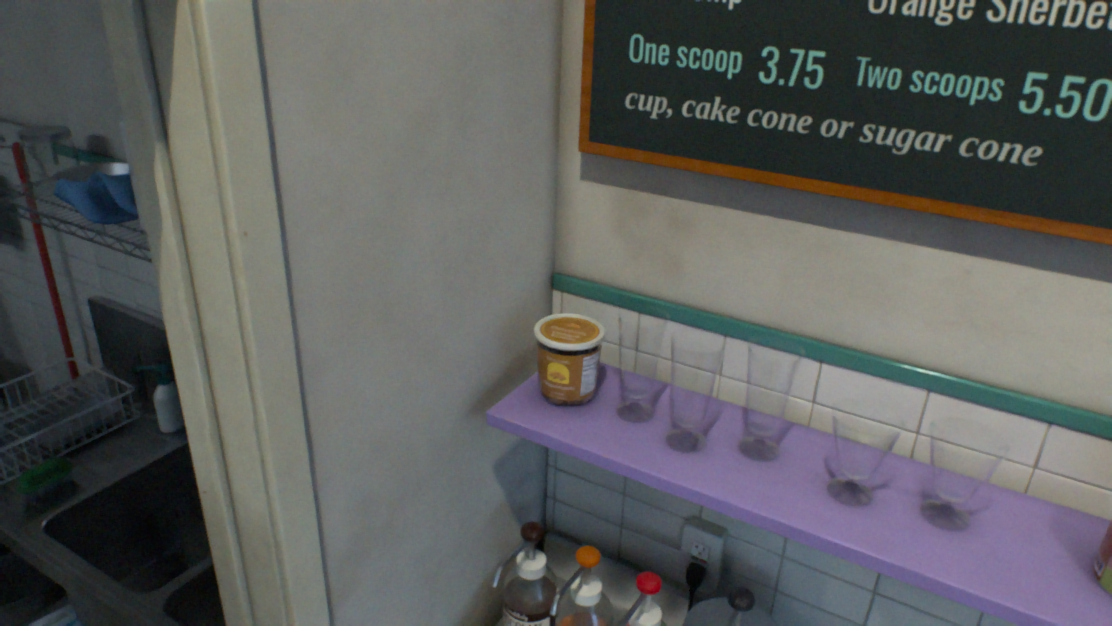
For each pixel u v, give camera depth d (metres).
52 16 1.907
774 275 1.180
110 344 2.239
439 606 1.320
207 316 0.823
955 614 1.214
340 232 0.903
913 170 0.989
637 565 1.531
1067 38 0.860
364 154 0.907
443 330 1.133
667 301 1.287
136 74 0.721
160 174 0.757
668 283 1.279
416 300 1.060
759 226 1.165
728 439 1.171
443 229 1.074
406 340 1.062
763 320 1.215
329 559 1.031
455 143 1.051
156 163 0.754
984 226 1.008
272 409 0.853
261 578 0.967
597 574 1.546
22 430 2.007
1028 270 1.000
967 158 0.953
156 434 2.014
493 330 1.256
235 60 0.709
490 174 1.142
